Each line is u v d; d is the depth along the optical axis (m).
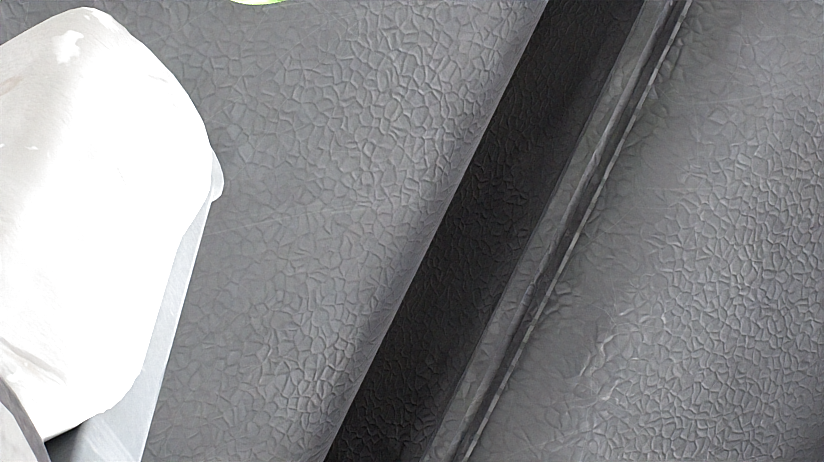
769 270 0.301
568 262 0.292
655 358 0.293
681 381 0.298
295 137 0.262
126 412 0.071
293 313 0.270
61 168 0.077
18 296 0.068
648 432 0.297
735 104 0.290
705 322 0.297
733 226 0.294
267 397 0.271
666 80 0.291
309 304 0.271
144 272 0.077
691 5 0.292
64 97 0.082
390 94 0.269
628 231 0.289
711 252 0.293
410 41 0.269
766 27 0.290
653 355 0.293
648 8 0.294
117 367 0.070
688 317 0.295
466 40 0.274
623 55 0.294
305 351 0.273
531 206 0.302
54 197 0.075
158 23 0.246
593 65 0.303
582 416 0.290
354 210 0.271
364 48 0.265
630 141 0.291
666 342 0.294
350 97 0.266
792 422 0.314
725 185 0.292
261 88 0.257
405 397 0.308
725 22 0.290
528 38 0.287
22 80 0.083
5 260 0.068
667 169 0.289
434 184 0.279
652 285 0.290
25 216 0.072
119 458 0.069
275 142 0.261
